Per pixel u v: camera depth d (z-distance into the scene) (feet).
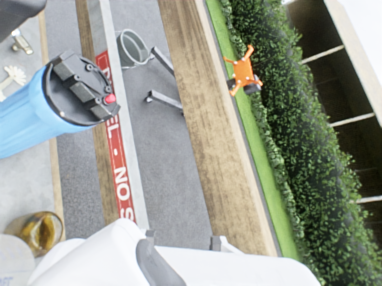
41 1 1.314
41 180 1.721
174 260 0.585
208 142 1.416
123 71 6.479
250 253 1.232
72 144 4.705
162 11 1.702
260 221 1.235
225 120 1.380
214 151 1.391
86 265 0.266
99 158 1.845
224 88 1.461
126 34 6.350
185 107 1.520
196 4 1.570
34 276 0.449
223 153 1.363
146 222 1.294
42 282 0.270
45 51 2.557
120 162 1.343
